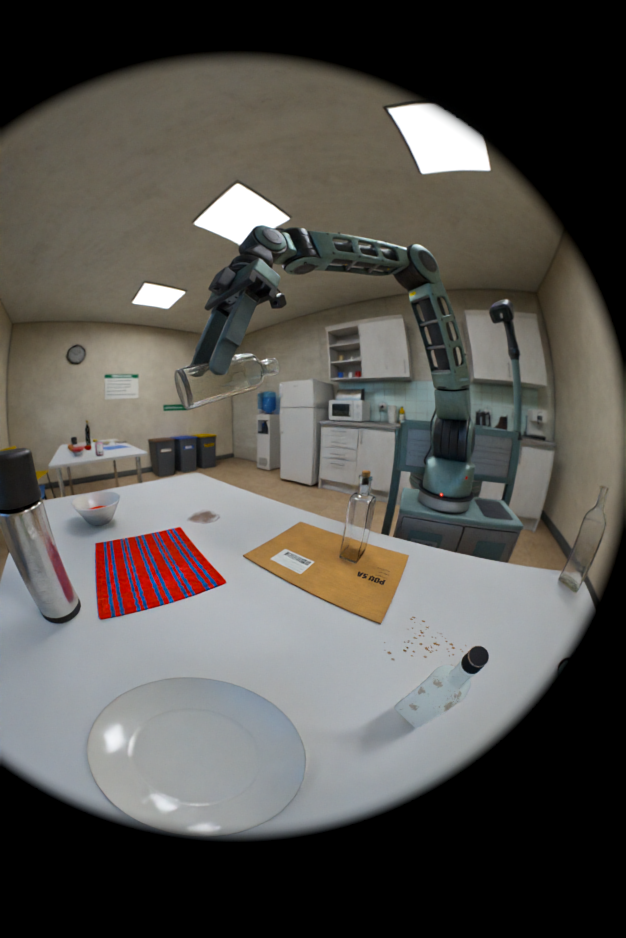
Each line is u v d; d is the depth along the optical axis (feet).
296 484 10.154
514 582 0.440
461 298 4.507
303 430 9.540
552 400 2.130
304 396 9.274
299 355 11.428
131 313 9.529
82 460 4.624
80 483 10.112
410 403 7.410
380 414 8.024
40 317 7.117
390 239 3.664
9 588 0.716
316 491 9.091
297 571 1.206
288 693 0.459
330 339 9.072
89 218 2.874
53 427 8.943
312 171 2.063
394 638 0.585
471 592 0.607
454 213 1.465
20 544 0.574
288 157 1.767
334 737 0.228
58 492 8.587
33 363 7.736
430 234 2.696
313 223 3.903
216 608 0.951
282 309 10.198
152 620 0.832
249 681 0.531
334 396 10.240
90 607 0.826
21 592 0.735
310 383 8.949
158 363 12.345
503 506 1.050
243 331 0.876
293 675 0.540
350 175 1.890
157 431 12.854
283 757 0.180
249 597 1.031
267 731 0.291
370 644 0.601
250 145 1.520
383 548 1.287
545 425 2.565
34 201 1.415
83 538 1.494
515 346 0.888
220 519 1.993
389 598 0.829
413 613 0.681
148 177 2.149
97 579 1.047
